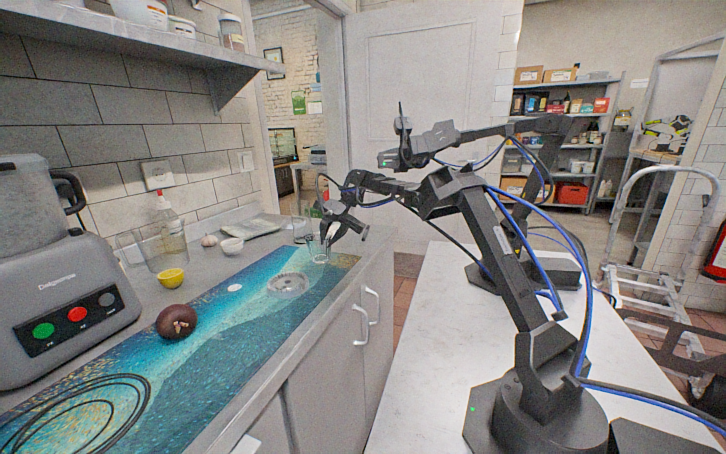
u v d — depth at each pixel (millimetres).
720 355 1135
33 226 471
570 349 391
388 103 2050
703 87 2910
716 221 1775
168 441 369
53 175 549
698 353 1257
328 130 2396
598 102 3547
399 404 472
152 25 654
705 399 1219
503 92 1959
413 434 426
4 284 420
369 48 1966
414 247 2379
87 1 717
